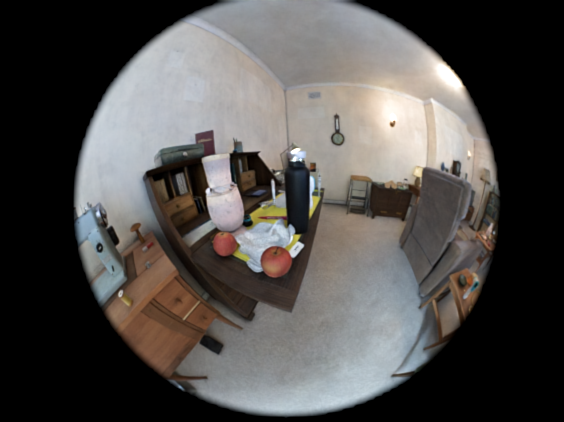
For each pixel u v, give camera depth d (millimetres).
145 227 330
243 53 562
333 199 2352
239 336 436
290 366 249
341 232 1497
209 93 532
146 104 166
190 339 150
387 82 800
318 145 2033
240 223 341
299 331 498
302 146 2142
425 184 564
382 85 948
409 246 793
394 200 1452
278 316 617
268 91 1253
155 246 266
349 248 1206
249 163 953
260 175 963
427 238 528
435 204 447
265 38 396
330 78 1233
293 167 298
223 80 578
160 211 252
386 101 1147
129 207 237
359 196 1995
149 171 222
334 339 398
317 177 1803
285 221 443
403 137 1309
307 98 1688
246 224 415
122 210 194
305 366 242
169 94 267
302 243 334
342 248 1225
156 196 246
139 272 137
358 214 1888
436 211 434
